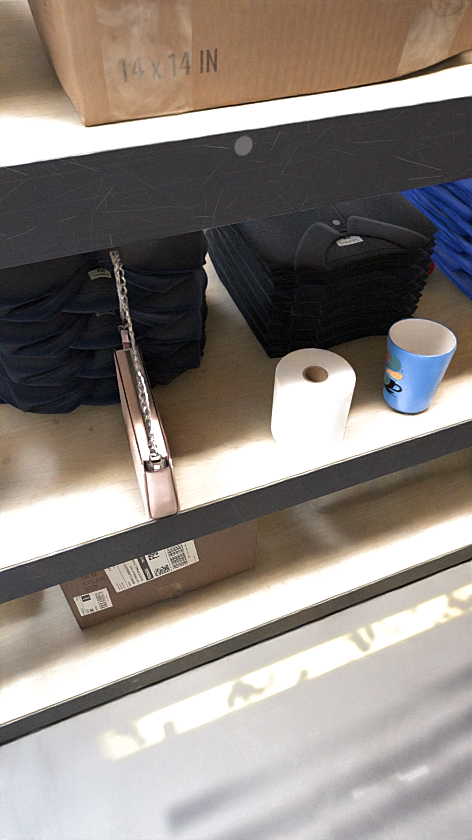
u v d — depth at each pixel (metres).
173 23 0.379
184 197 0.428
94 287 0.715
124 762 1.033
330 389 0.725
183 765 1.031
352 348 0.934
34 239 0.408
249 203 0.451
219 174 0.425
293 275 0.828
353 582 1.159
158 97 0.411
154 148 0.394
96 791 1.003
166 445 0.638
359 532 1.235
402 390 0.805
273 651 1.165
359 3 0.412
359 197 0.486
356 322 0.923
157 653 1.061
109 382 0.835
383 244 0.844
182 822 0.975
